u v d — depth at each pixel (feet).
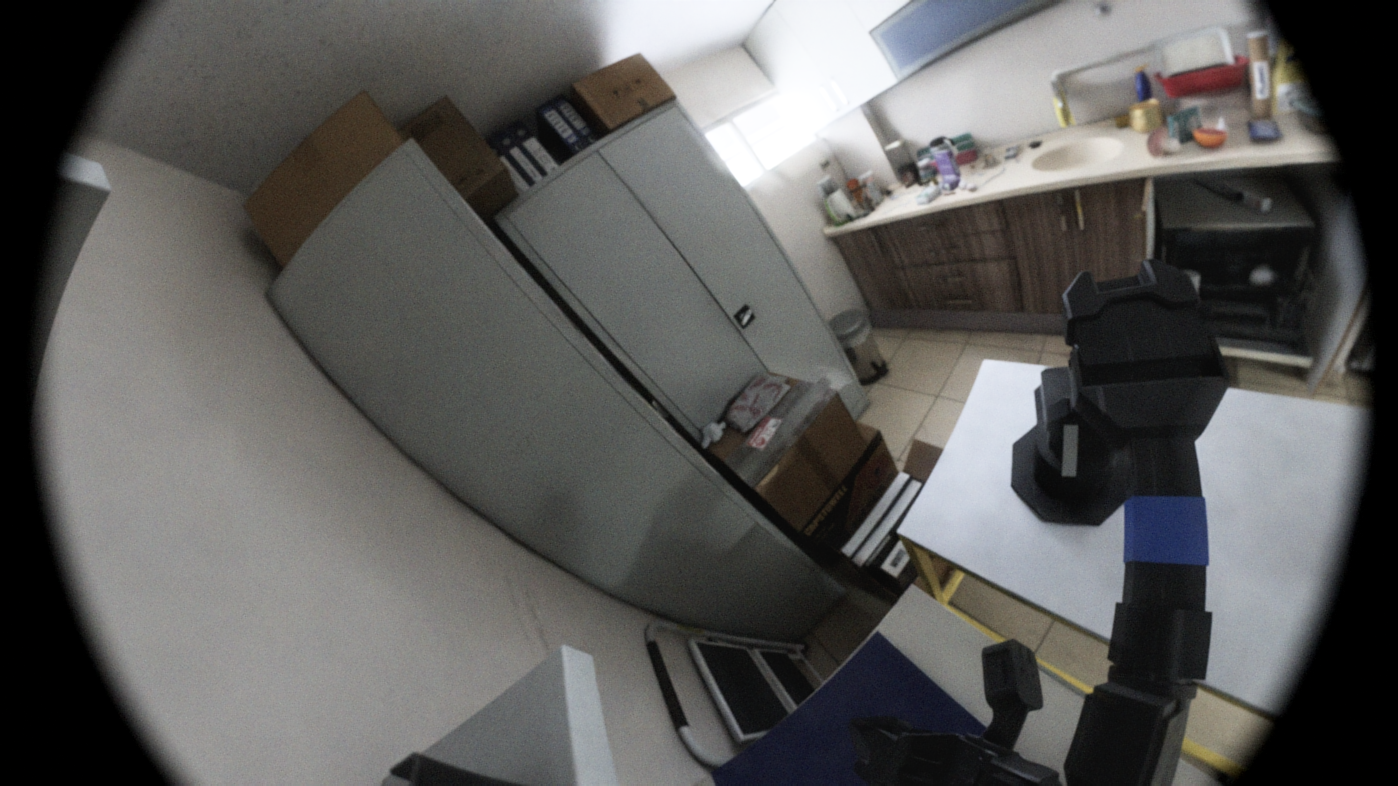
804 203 6.426
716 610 2.724
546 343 1.808
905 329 6.816
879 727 0.503
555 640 1.410
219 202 0.761
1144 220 1.438
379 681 0.542
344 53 0.981
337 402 1.250
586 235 3.518
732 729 1.515
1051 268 3.304
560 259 3.447
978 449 1.568
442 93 2.060
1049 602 0.792
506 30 1.922
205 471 0.400
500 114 3.018
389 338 1.407
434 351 1.536
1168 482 0.240
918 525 1.528
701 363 4.386
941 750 0.347
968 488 1.460
